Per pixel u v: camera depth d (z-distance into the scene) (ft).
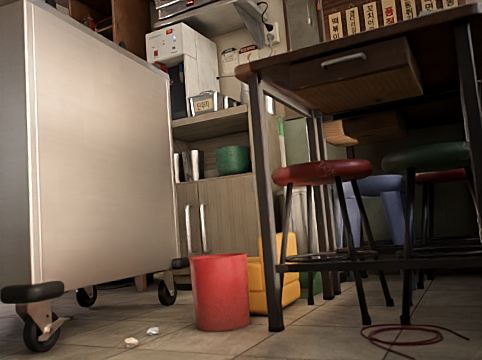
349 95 4.163
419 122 6.784
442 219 6.808
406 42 3.472
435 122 6.680
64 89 4.183
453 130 6.810
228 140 8.518
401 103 5.396
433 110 6.100
